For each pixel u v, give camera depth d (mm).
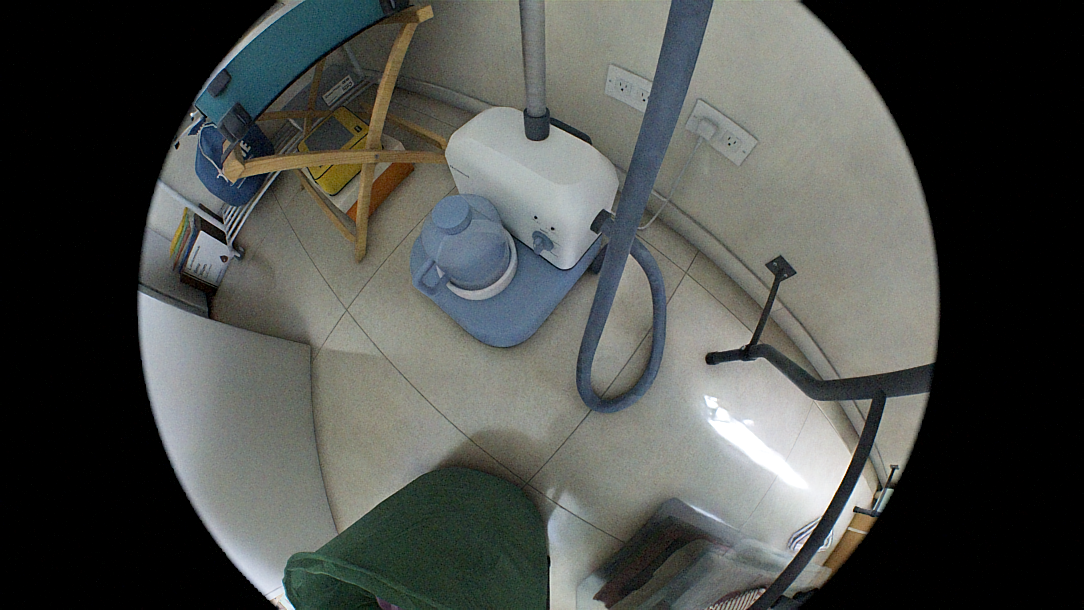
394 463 539
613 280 345
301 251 678
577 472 533
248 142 488
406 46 336
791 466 491
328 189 539
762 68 202
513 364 592
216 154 371
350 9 175
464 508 333
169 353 149
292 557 123
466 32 460
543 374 586
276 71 164
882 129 91
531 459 543
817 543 77
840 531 351
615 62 371
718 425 543
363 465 535
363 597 215
